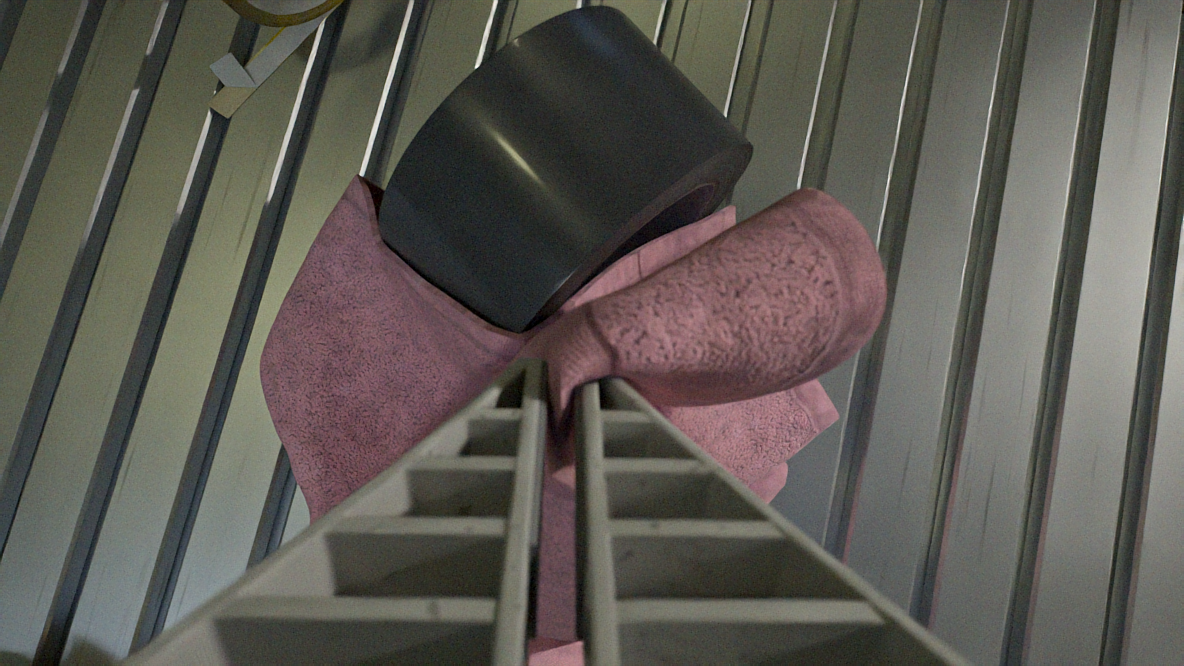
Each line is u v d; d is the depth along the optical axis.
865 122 0.305
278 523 0.300
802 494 0.284
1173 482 0.281
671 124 0.197
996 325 0.291
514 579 0.077
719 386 0.137
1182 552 0.277
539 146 0.190
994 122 0.316
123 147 0.317
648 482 0.098
